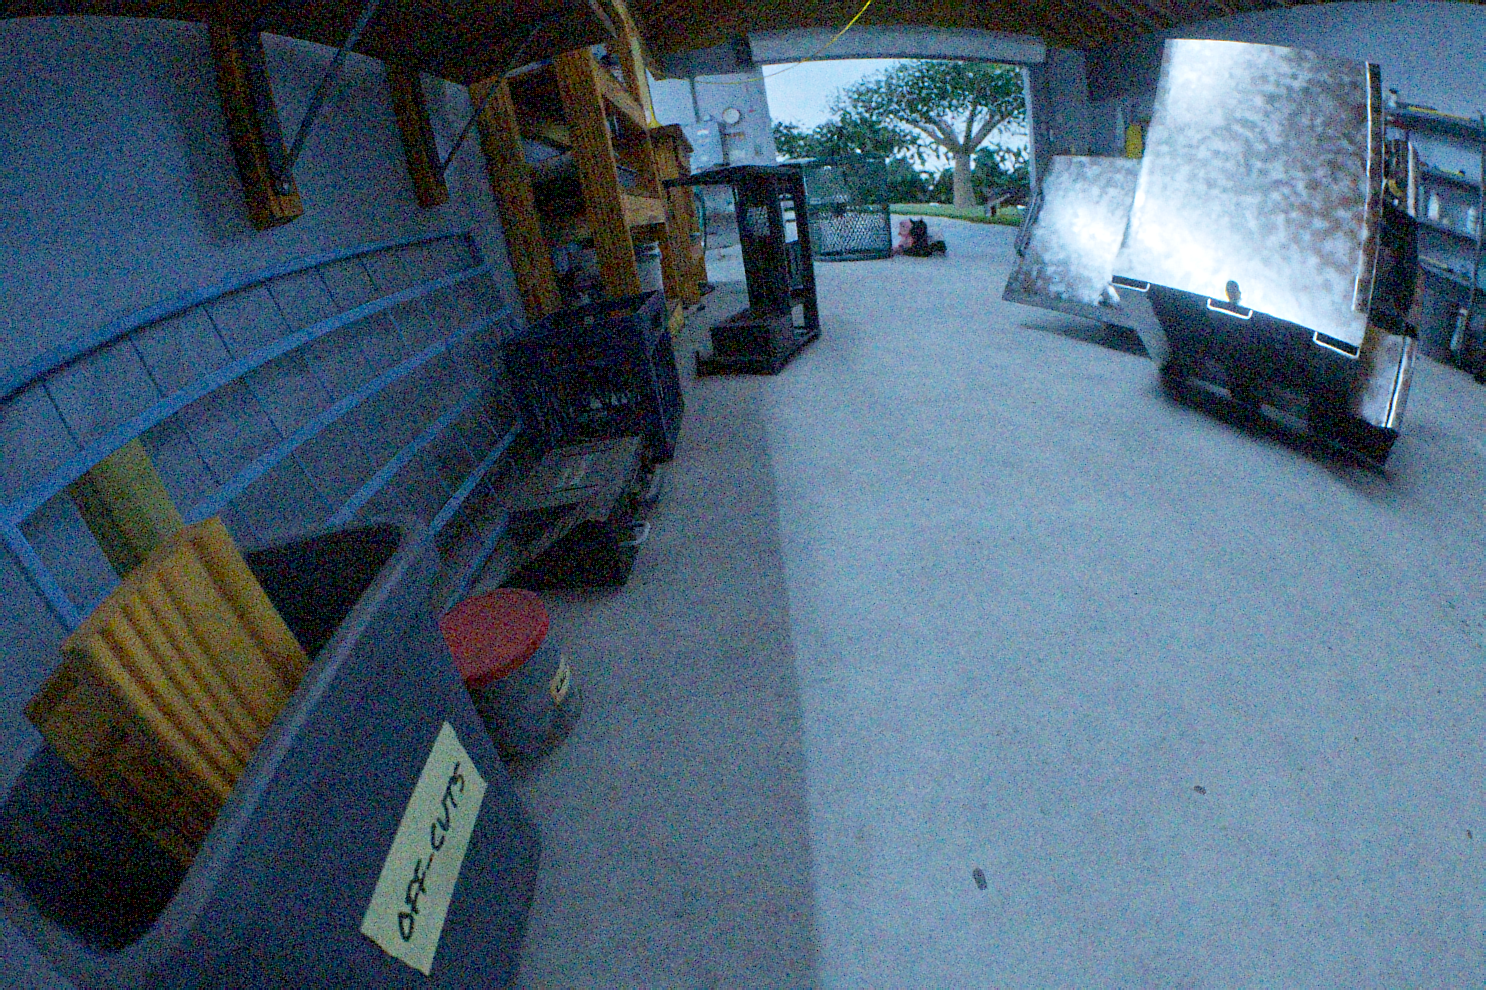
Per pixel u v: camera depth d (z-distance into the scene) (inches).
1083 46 165.01
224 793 7.10
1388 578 17.41
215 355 17.37
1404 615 15.31
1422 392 37.77
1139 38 127.10
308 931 6.73
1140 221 29.95
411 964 9.16
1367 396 22.24
